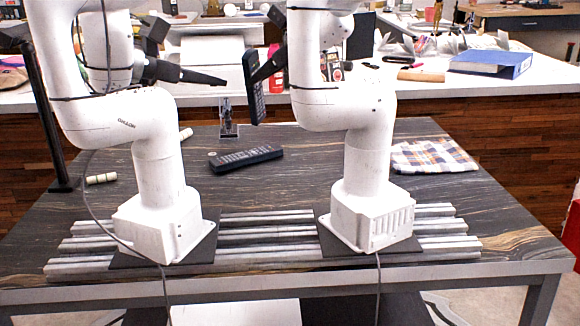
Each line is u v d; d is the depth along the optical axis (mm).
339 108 695
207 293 802
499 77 1792
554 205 1966
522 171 1883
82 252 826
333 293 821
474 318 1826
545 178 1904
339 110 695
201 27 1635
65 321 1854
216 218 880
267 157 1198
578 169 1893
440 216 915
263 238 832
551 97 1746
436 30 2645
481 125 1781
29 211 988
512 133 1806
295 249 796
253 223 887
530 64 1931
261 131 1401
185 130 1350
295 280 789
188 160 1215
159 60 911
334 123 706
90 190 1070
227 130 1336
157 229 721
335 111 694
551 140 1826
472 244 798
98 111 649
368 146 737
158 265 731
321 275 788
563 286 1990
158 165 727
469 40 2525
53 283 770
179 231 750
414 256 799
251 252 793
